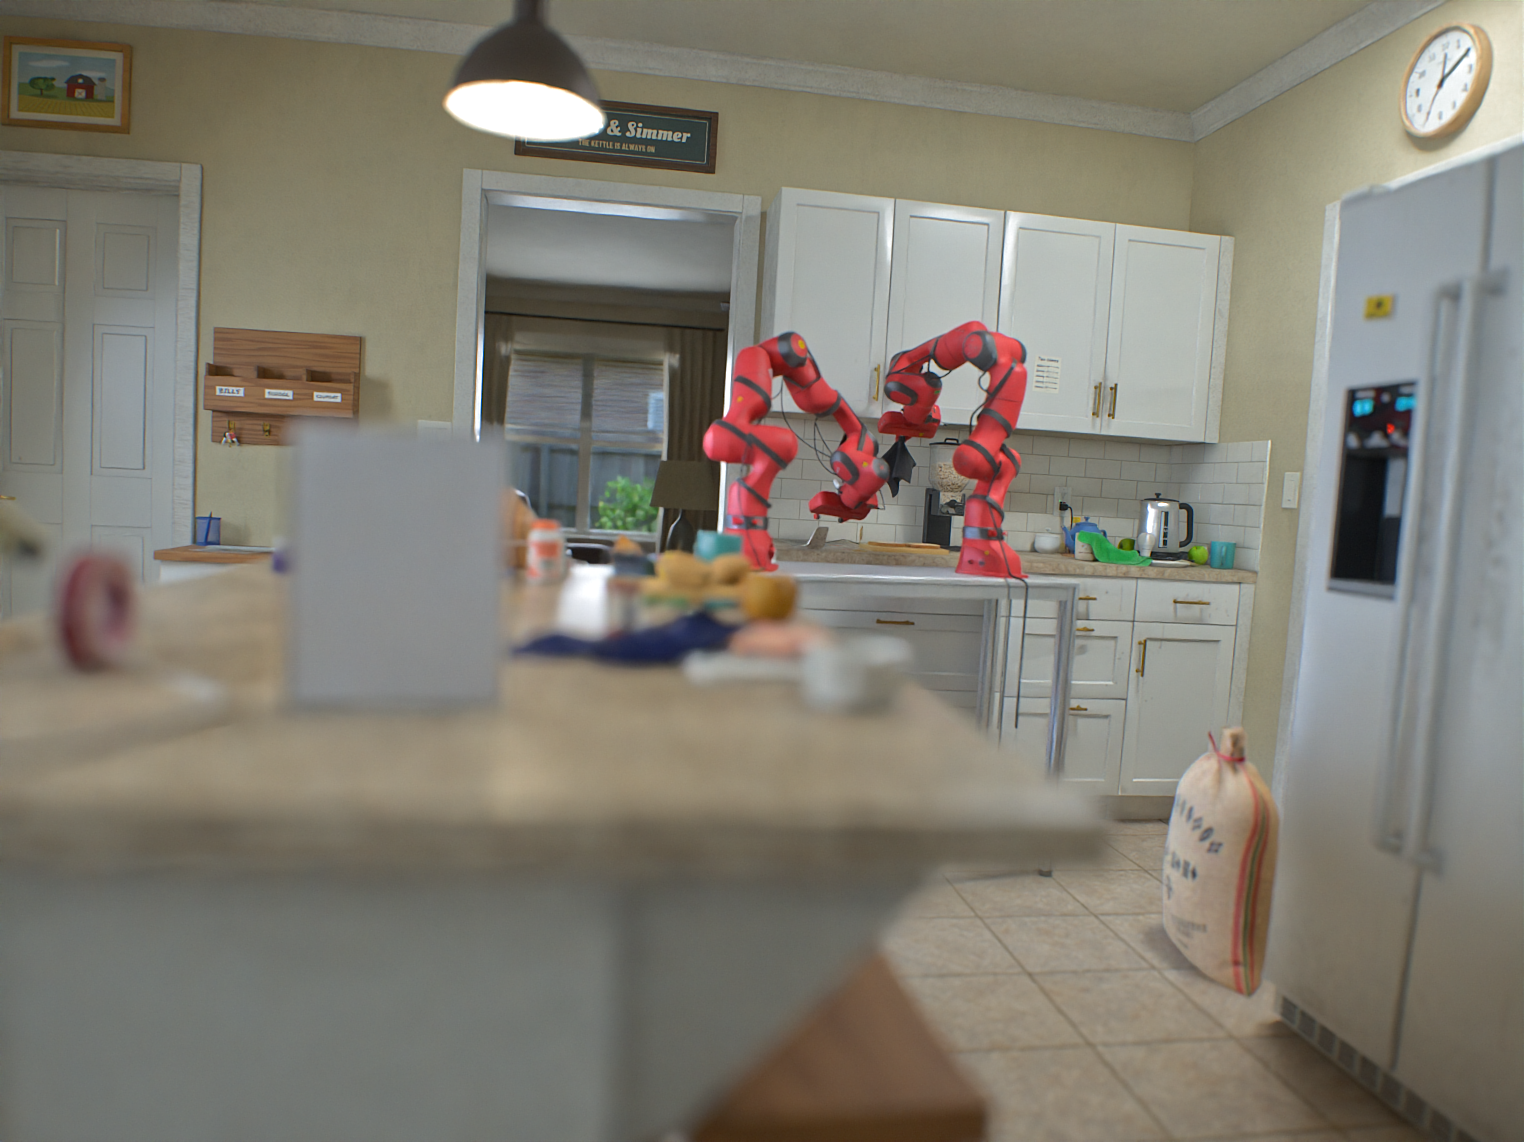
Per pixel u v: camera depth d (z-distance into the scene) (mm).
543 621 1340
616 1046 660
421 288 3700
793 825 603
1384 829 1852
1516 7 2579
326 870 565
